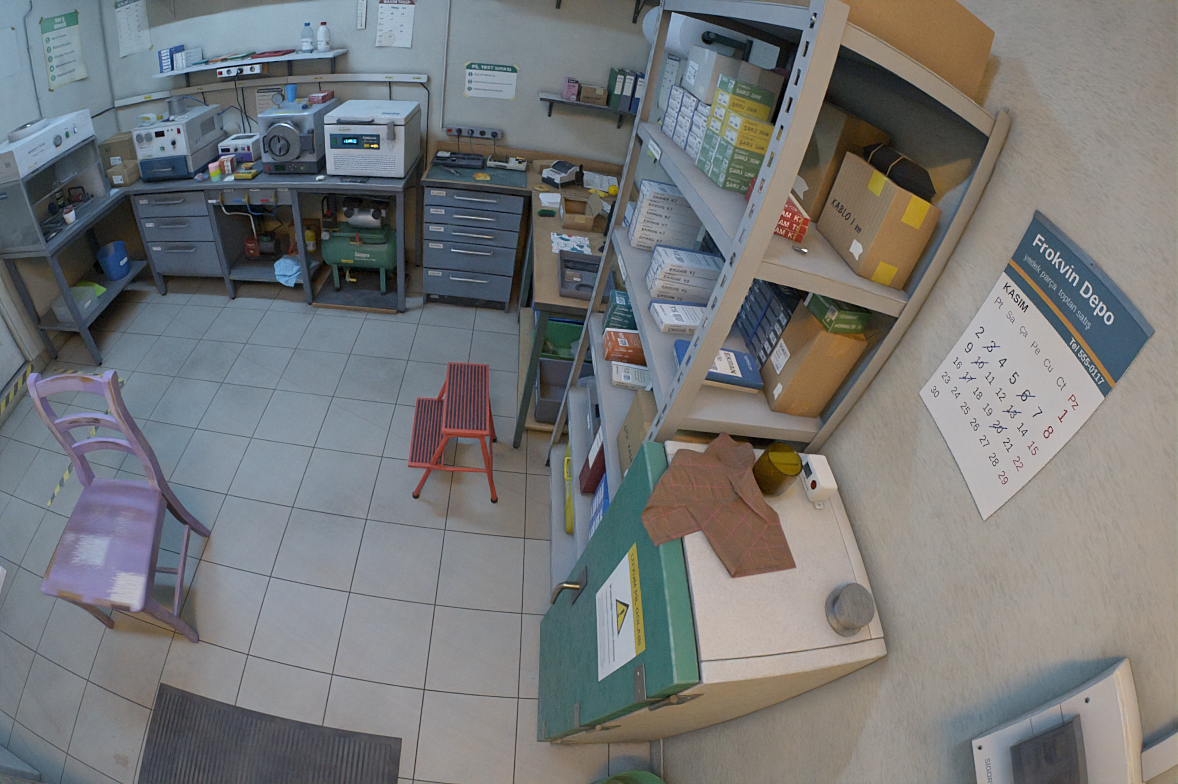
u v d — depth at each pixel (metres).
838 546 0.708
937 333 0.573
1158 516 0.136
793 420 0.870
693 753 1.099
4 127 1.524
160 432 2.120
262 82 2.399
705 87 0.831
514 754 1.349
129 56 2.163
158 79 2.325
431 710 1.439
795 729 0.733
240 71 2.154
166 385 2.343
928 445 0.580
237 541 1.794
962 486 0.492
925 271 0.586
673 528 0.727
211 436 2.148
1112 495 0.215
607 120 2.550
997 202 0.413
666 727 0.985
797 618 0.613
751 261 0.605
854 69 0.689
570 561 1.763
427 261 2.778
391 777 1.251
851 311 0.698
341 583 1.739
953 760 0.335
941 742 0.374
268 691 1.398
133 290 2.946
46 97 1.759
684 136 0.970
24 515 1.635
